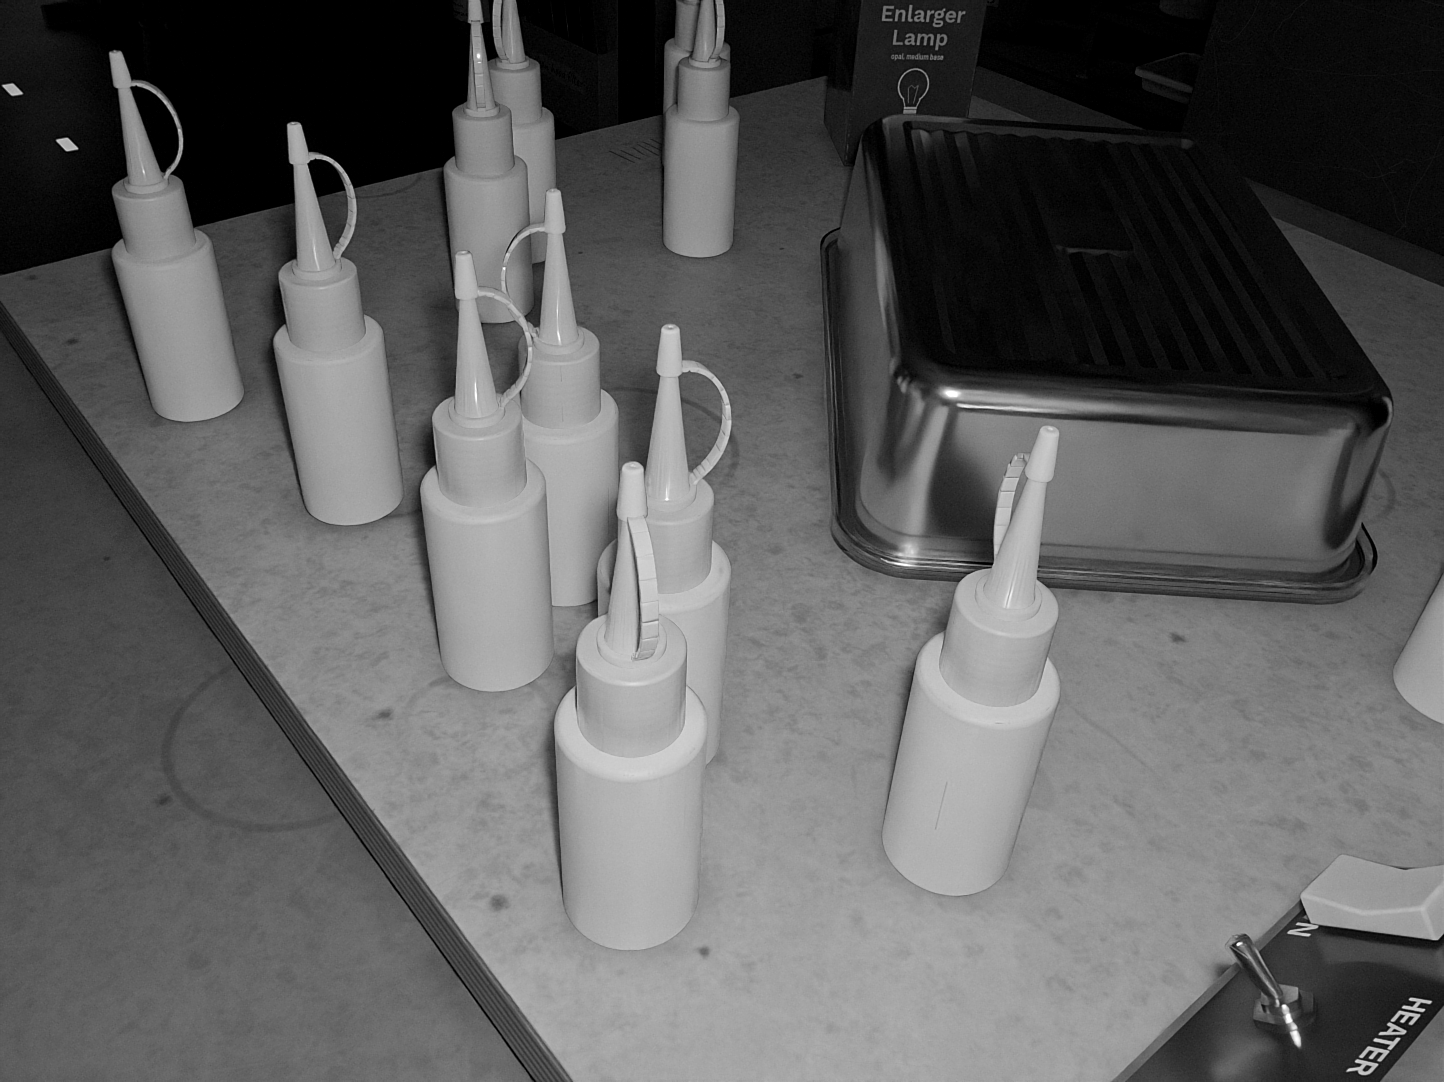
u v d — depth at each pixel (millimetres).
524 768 368
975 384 409
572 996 311
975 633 291
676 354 294
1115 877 347
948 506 433
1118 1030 311
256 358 538
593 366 378
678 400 303
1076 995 318
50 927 356
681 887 314
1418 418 546
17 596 464
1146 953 328
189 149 2697
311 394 413
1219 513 431
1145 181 545
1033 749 307
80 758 405
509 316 569
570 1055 299
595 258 627
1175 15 3236
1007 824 324
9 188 2506
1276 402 409
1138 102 3226
